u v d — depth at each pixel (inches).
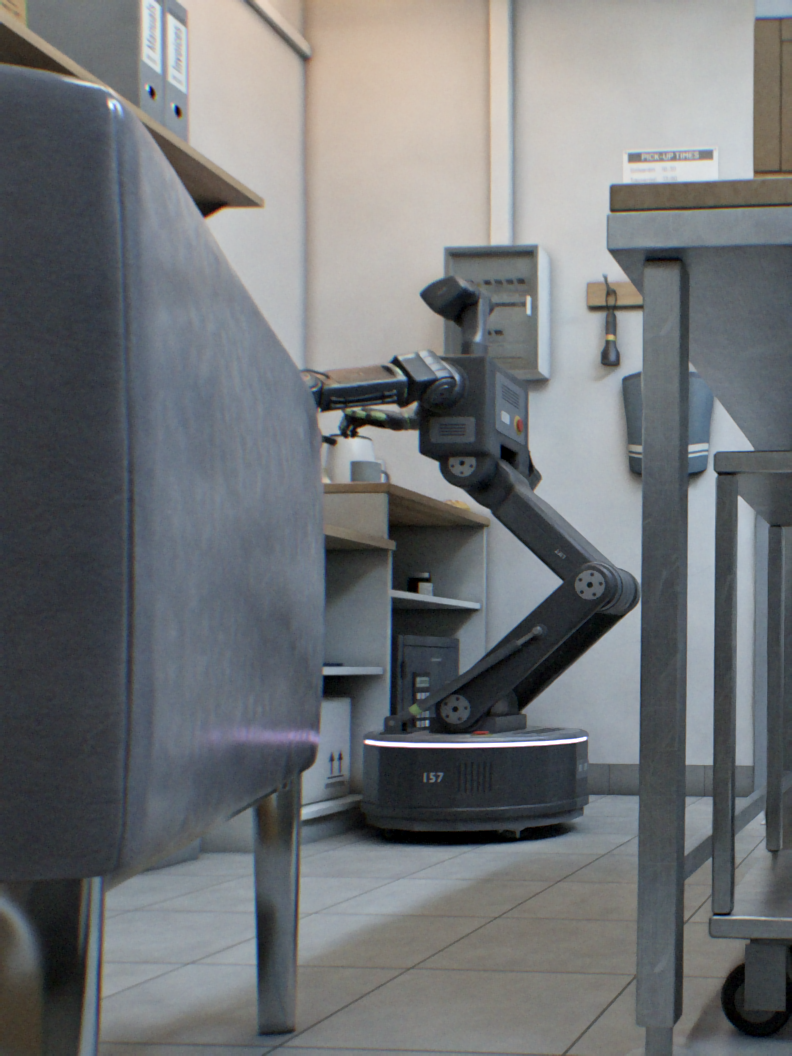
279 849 48.04
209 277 29.18
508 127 138.63
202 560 27.47
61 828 22.69
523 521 102.66
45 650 22.53
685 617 44.96
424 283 141.27
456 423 101.91
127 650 23.16
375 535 113.42
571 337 139.07
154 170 25.05
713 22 137.54
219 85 126.32
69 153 22.91
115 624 22.95
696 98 137.67
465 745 97.33
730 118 137.16
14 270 22.50
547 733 102.95
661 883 43.79
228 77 127.94
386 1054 45.42
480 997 53.06
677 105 137.92
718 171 137.25
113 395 22.95
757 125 44.83
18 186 22.62
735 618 46.55
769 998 47.04
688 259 44.13
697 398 134.78
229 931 66.64
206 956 60.96
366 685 111.74
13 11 84.78
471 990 54.21
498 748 97.91
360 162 142.38
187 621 26.35
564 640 101.48
